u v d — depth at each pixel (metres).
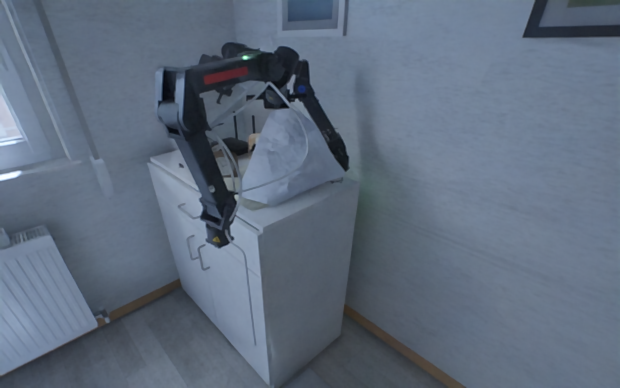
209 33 1.436
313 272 1.147
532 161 0.826
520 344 1.041
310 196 1.019
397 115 1.058
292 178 0.980
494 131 0.864
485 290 1.061
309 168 1.000
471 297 1.110
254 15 1.381
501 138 0.858
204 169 0.656
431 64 0.919
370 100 1.113
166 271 1.815
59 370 1.446
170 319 1.696
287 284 1.063
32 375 1.427
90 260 1.492
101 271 1.551
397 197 1.182
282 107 0.893
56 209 1.309
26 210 1.240
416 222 1.162
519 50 0.761
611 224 0.756
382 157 1.165
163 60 1.353
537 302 0.950
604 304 0.827
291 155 0.995
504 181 0.893
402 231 1.225
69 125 1.222
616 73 0.659
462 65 0.862
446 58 0.885
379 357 1.473
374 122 1.134
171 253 1.788
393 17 0.949
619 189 0.723
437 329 1.281
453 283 1.143
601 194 0.749
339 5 1.043
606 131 0.703
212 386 1.367
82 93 1.209
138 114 1.373
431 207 1.093
